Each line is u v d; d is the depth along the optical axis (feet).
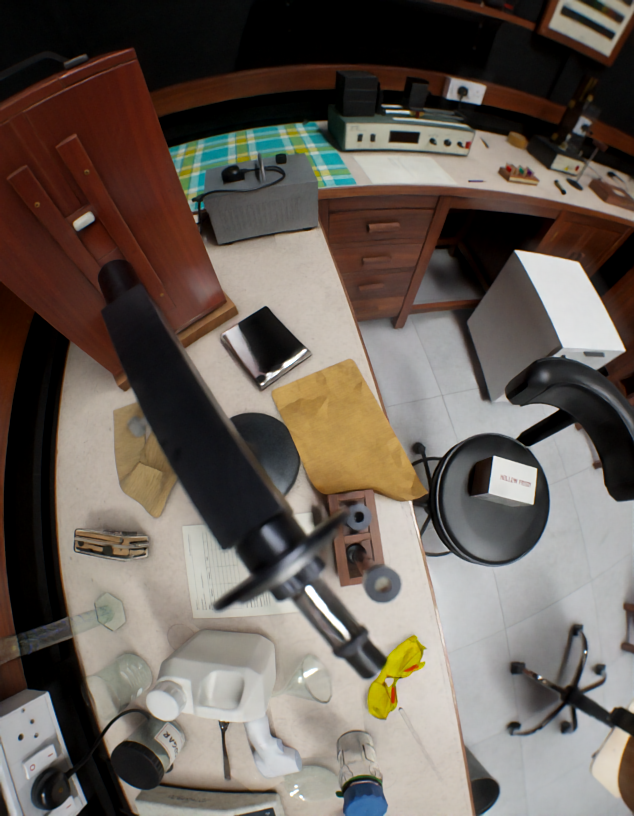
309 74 2.188
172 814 0.692
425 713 1.089
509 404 4.663
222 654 0.970
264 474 0.688
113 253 0.950
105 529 1.252
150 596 1.260
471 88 2.308
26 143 0.428
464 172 2.532
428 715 1.084
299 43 1.915
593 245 3.401
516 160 2.836
